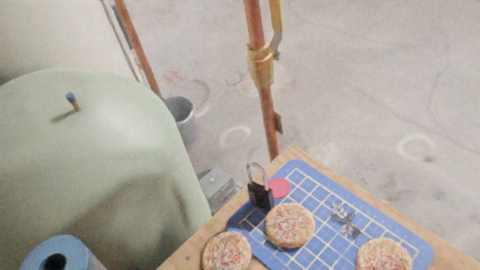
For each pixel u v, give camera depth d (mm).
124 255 639
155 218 655
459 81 1918
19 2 757
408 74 1992
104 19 959
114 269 646
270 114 711
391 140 1756
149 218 641
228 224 686
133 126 644
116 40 1013
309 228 649
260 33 594
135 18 2640
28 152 574
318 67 2112
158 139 662
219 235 662
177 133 727
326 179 716
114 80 705
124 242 624
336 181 715
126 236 620
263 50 609
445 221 1495
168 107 1916
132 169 615
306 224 654
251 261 643
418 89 1921
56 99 632
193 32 2459
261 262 640
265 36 2339
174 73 2239
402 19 2265
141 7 2715
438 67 1994
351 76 2037
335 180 716
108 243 604
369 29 2250
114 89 673
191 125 1852
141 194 618
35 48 811
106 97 645
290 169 740
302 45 2243
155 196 640
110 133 615
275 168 750
